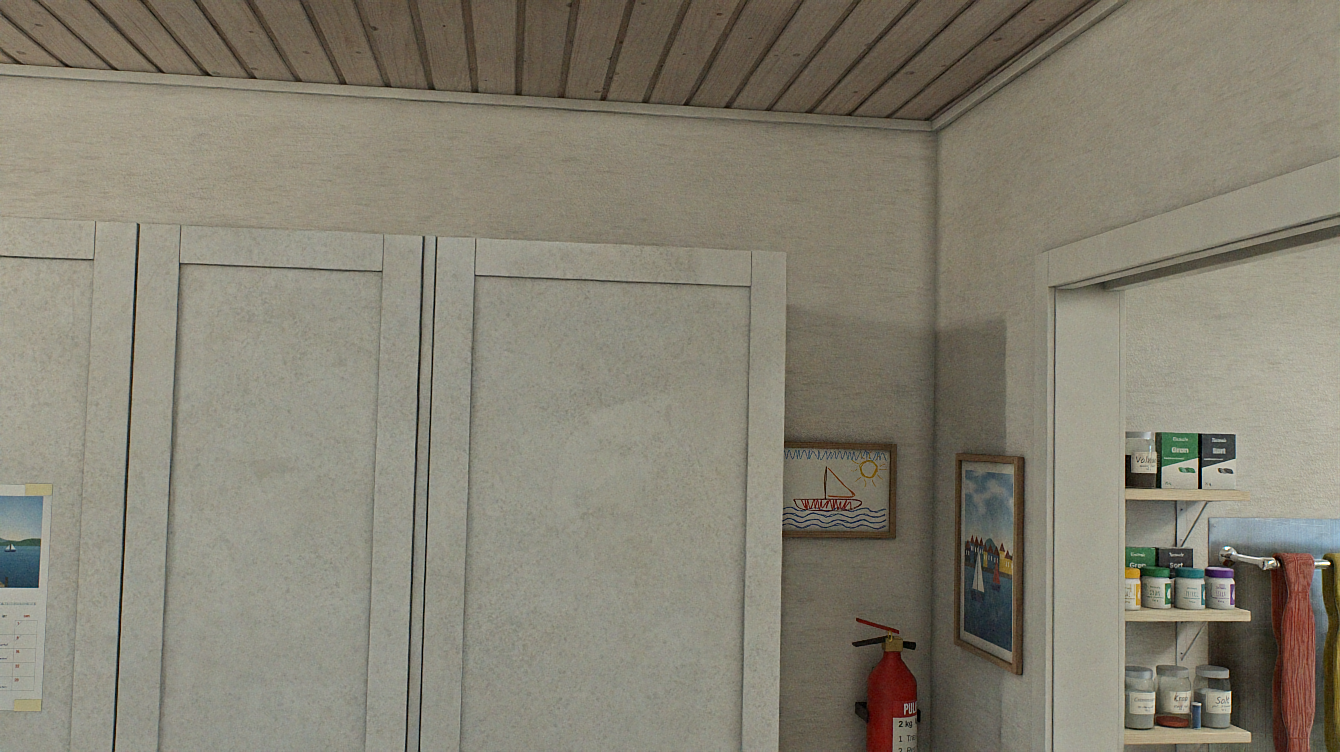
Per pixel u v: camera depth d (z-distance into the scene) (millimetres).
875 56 2197
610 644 1941
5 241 1834
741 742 1962
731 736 1962
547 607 1930
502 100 2505
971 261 2433
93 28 2141
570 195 2533
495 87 2456
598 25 2063
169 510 1855
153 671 1833
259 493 1875
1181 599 2533
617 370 1965
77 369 1846
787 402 2578
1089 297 2059
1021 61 2178
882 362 2612
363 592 1890
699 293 1991
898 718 2445
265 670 1863
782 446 1991
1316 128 1395
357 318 1910
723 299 1997
